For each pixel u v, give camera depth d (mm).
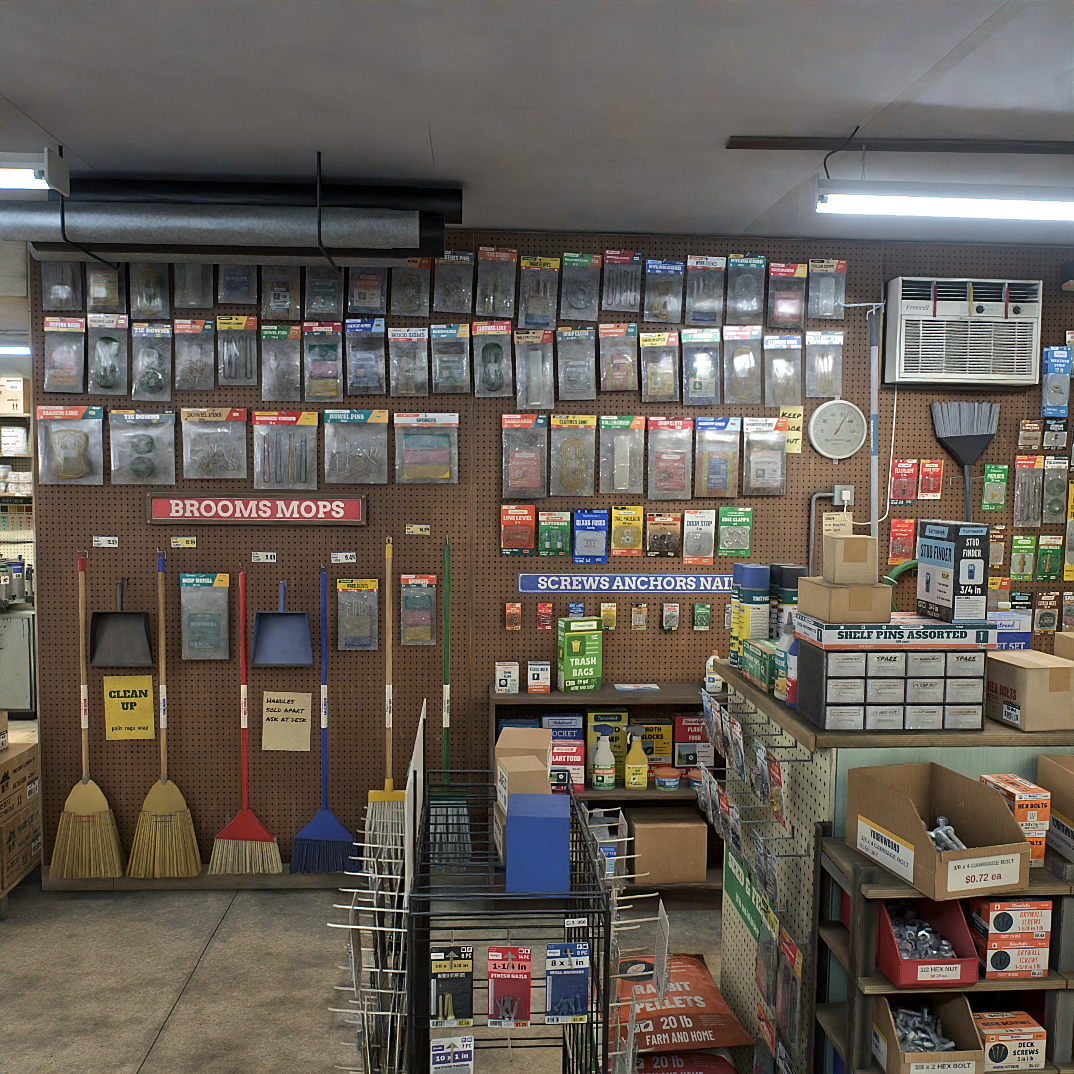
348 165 3296
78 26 2257
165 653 4192
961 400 4320
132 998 3403
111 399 4109
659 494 4240
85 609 4097
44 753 4191
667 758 4271
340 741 4261
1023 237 4182
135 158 3237
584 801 4257
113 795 4220
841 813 1987
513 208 3824
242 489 4165
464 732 4291
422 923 1795
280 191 3419
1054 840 1896
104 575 4156
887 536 4342
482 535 4237
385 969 1693
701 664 4332
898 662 2001
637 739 4122
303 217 3201
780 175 3354
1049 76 2480
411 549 4224
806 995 2104
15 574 7110
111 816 4167
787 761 2078
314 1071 3005
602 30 2258
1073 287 4253
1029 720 2017
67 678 4175
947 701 2013
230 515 4157
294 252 3387
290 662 4147
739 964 2627
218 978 3546
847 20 2190
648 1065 2398
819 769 2039
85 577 4151
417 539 4222
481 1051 3121
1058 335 4326
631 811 4285
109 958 3678
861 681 2009
